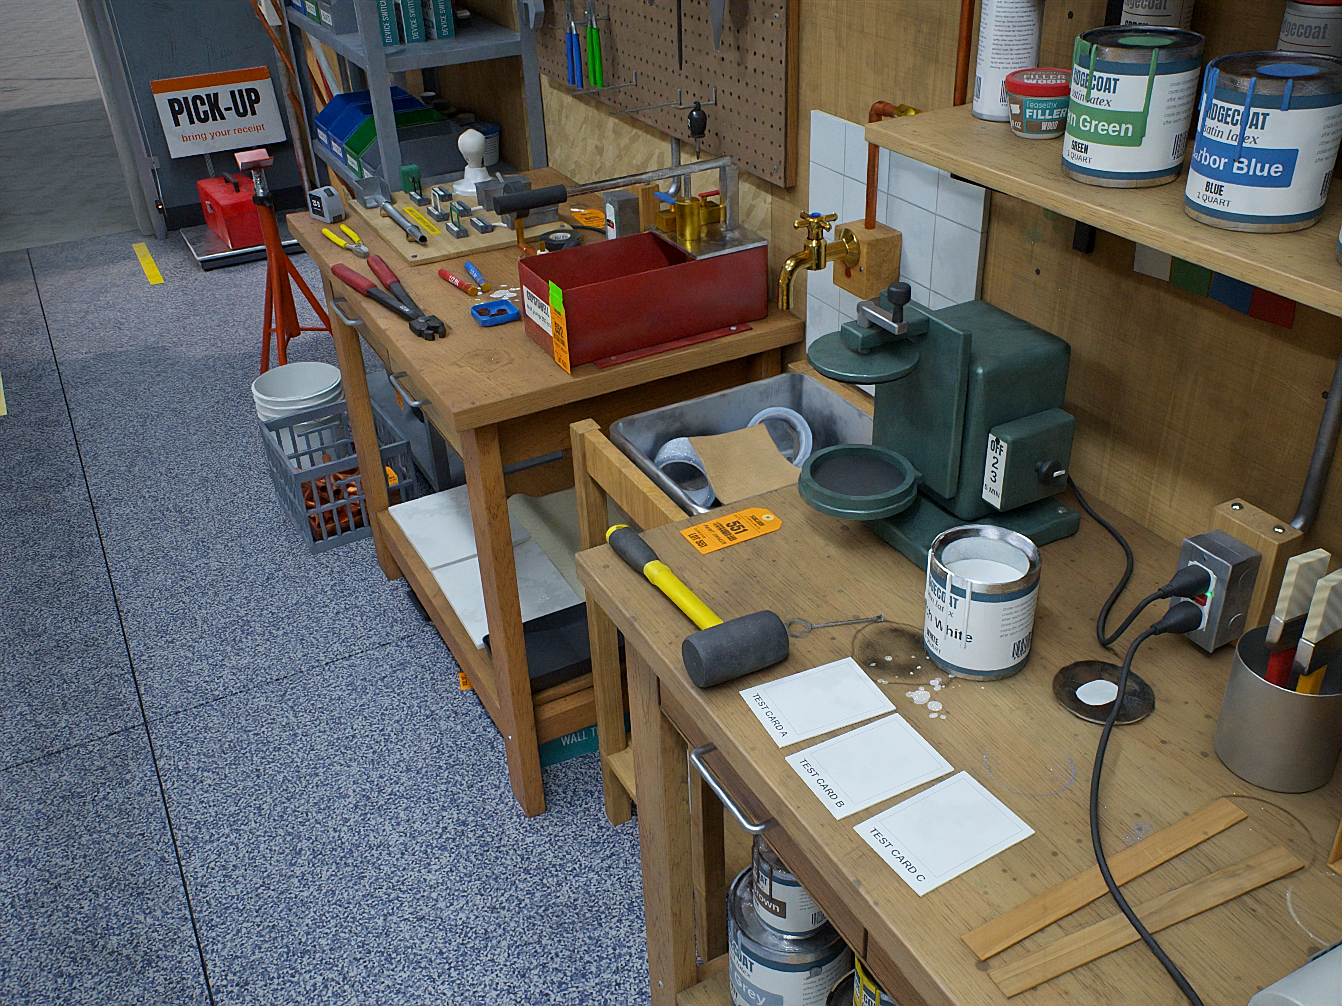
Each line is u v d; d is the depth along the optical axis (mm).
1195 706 1217
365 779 2451
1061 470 1394
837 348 1372
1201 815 1091
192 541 3231
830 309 1965
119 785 2468
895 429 1482
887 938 1017
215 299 4690
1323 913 1004
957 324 1339
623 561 1471
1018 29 1304
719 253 1969
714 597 1402
